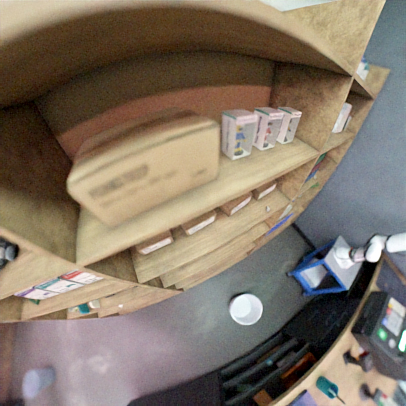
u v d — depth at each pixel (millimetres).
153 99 351
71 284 401
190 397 491
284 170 372
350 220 984
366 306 417
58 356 688
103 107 292
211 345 1043
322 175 834
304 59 212
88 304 654
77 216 297
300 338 685
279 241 1786
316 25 167
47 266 205
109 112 312
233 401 381
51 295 381
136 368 819
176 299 1410
